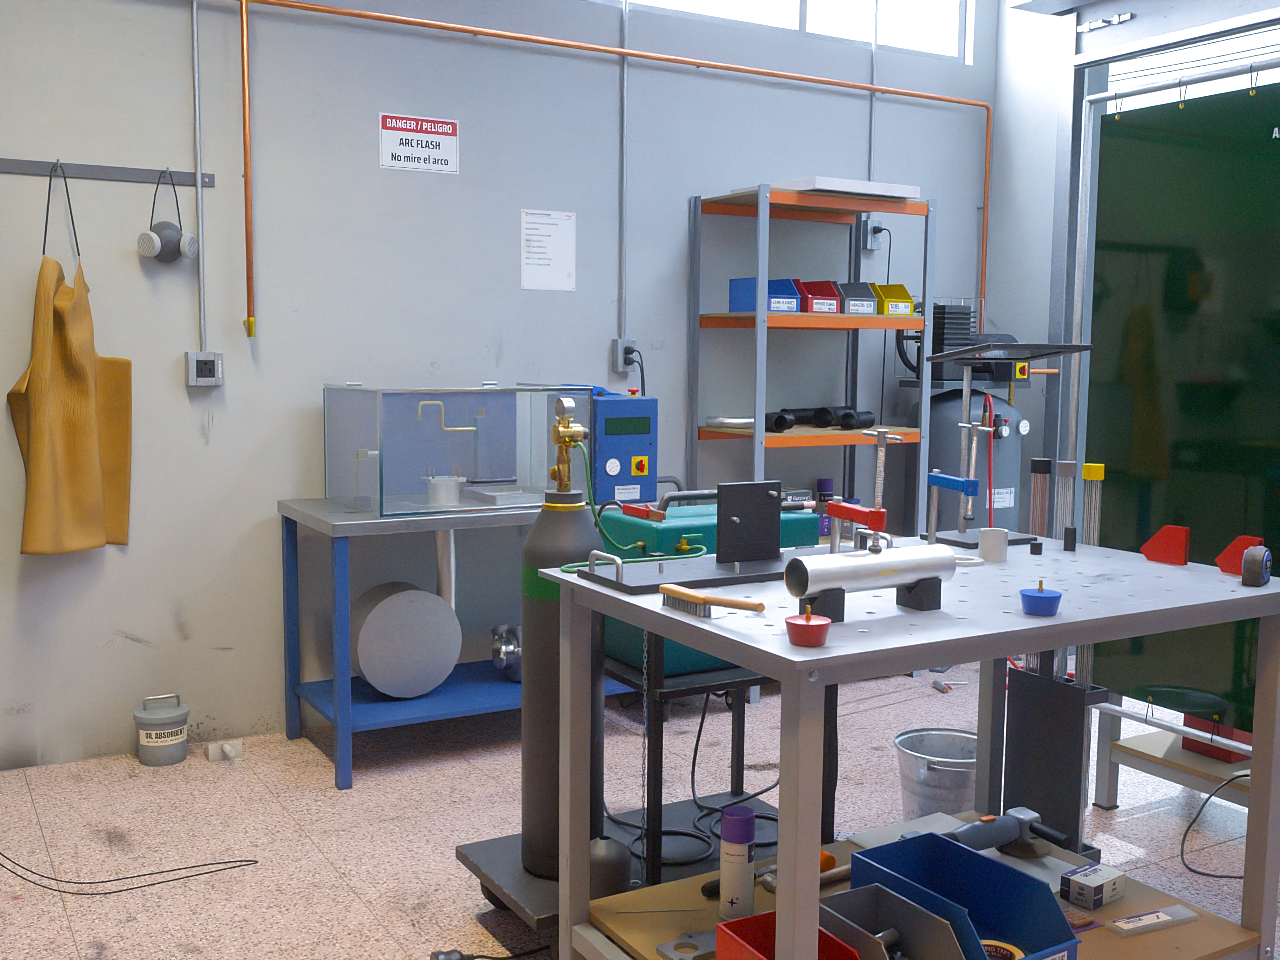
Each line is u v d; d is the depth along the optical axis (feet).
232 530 13.355
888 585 6.619
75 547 12.357
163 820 11.229
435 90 14.008
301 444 13.636
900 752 10.811
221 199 12.980
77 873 10.086
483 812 11.504
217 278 13.034
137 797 11.790
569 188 14.942
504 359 14.733
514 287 14.710
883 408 17.693
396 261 13.971
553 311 14.991
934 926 7.087
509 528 14.973
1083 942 7.659
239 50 12.928
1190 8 15.184
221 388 13.160
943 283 18.031
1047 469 9.557
